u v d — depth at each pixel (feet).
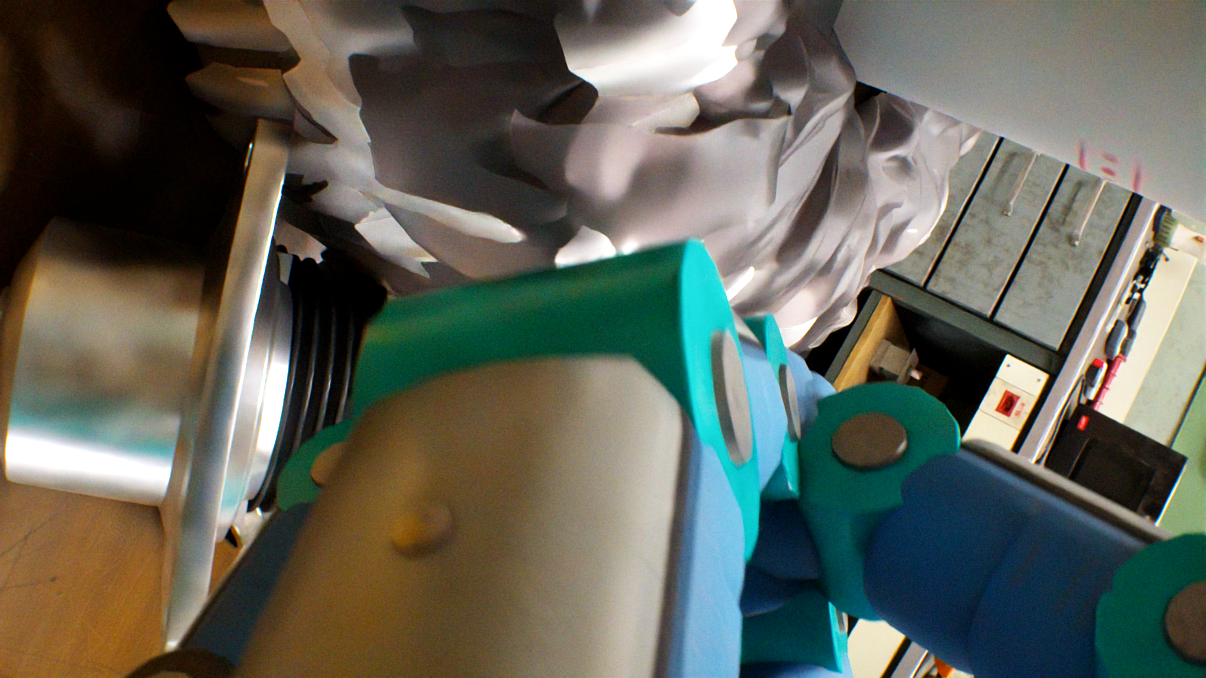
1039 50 0.525
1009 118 0.583
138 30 0.614
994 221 6.776
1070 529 0.206
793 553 0.252
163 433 0.541
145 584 0.828
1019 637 0.199
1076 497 0.215
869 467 0.239
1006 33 0.532
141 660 0.859
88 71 0.598
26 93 0.568
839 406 0.259
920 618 0.222
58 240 0.537
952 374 8.737
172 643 0.512
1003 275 6.645
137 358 0.530
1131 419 8.228
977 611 0.210
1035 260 6.587
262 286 0.564
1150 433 8.127
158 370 0.535
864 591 0.239
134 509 0.785
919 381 7.919
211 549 0.520
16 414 0.506
